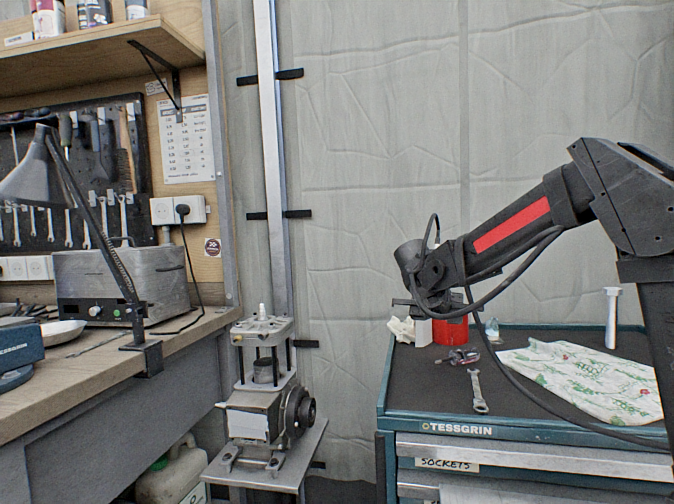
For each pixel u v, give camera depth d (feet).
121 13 3.469
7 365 1.861
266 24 3.264
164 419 2.743
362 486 3.745
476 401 1.711
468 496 1.446
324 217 3.477
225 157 3.345
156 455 2.649
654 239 0.824
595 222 3.007
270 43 3.277
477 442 1.559
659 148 2.880
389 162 3.386
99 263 2.767
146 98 3.509
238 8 3.427
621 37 2.813
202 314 3.157
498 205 3.173
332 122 3.379
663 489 1.448
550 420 1.532
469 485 1.573
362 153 3.351
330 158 3.415
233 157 3.647
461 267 1.425
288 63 3.377
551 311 3.153
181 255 3.161
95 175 3.527
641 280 0.888
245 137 3.559
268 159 3.401
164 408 2.746
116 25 2.767
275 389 2.107
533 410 1.646
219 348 3.481
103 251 2.314
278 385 2.160
